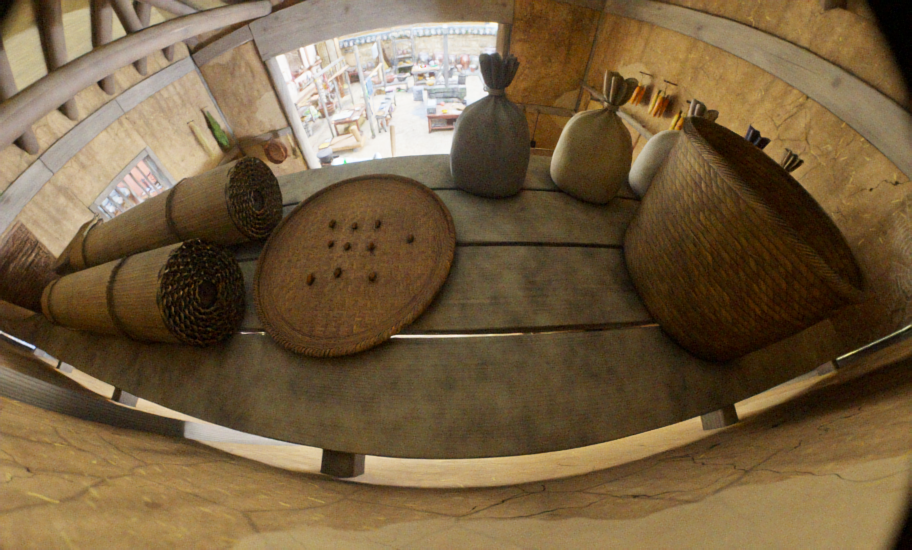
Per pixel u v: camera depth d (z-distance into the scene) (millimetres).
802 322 152
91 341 430
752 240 177
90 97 625
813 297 126
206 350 412
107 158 895
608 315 413
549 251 496
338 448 327
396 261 487
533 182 623
